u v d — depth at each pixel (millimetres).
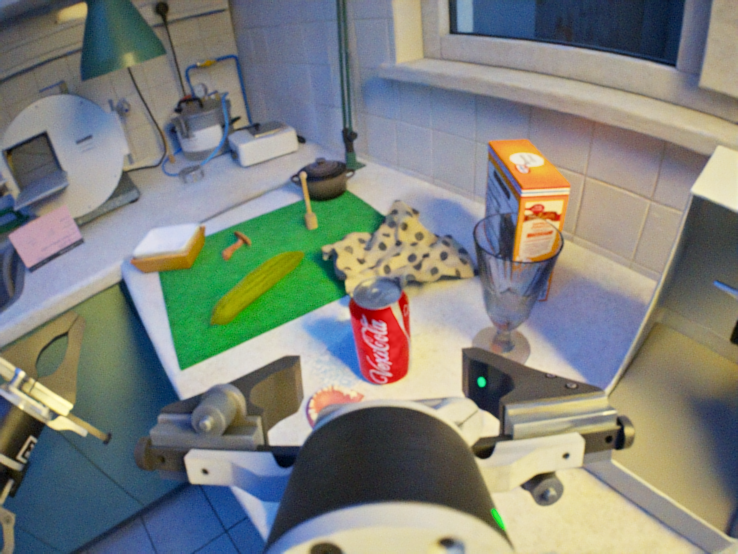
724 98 408
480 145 703
